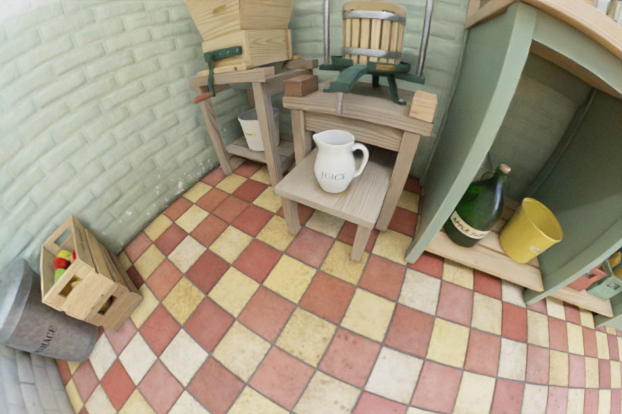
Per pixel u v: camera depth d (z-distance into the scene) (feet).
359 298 2.011
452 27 1.565
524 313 1.517
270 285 2.146
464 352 1.417
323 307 1.957
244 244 2.554
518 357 1.176
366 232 1.846
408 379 1.345
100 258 1.570
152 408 1.004
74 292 1.021
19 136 0.648
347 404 1.242
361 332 1.744
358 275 2.208
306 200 1.884
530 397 0.787
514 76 0.643
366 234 1.866
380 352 1.579
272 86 2.123
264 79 1.827
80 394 0.753
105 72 1.368
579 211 1.094
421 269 2.197
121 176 2.148
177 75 2.344
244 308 1.951
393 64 1.452
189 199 3.233
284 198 2.135
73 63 0.938
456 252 1.896
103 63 1.283
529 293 1.578
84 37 0.885
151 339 1.551
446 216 1.563
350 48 1.542
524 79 1.434
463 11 1.338
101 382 0.994
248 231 2.708
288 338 1.724
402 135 1.663
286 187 1.998
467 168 1.193
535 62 1.145
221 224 2.803
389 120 1.582
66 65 0.871
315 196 1.892
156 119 2.374
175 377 1.315
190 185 3.475
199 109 3.018
